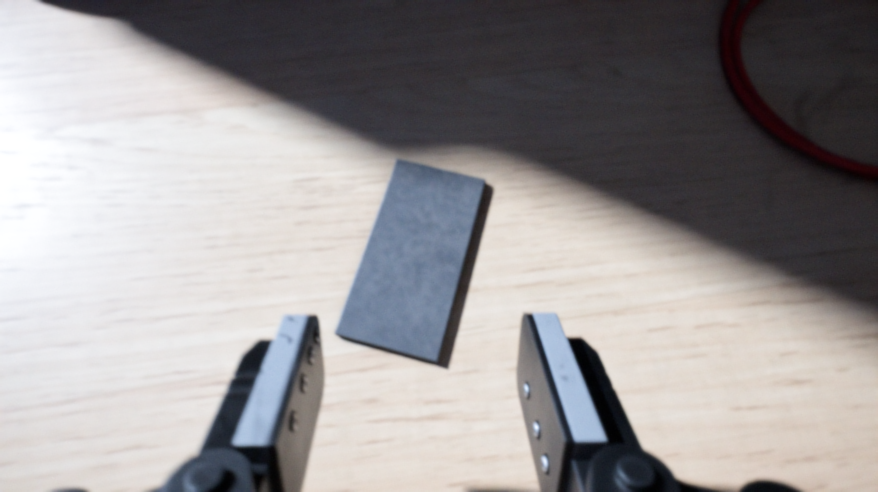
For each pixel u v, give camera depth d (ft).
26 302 0.520
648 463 0.255
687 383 0.492
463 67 0.660
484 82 0.650
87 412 0.476
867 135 0.620
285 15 0.696
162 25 0.686
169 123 0.617
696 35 0.688
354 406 0.480
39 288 0.527
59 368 0.493
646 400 0.485
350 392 0.485
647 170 0.595
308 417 0.344
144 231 0.555
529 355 0.356
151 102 0.631
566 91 0.645
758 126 0.624
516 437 0.470
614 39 0.683
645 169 0.596
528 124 0.622
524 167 0.596
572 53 0.672
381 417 0.476
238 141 0.607
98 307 0.519
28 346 0.501
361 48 0.672
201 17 0.693
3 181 0.580
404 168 0.584
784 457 0.465
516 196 0.579
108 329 0.509
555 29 0.690
